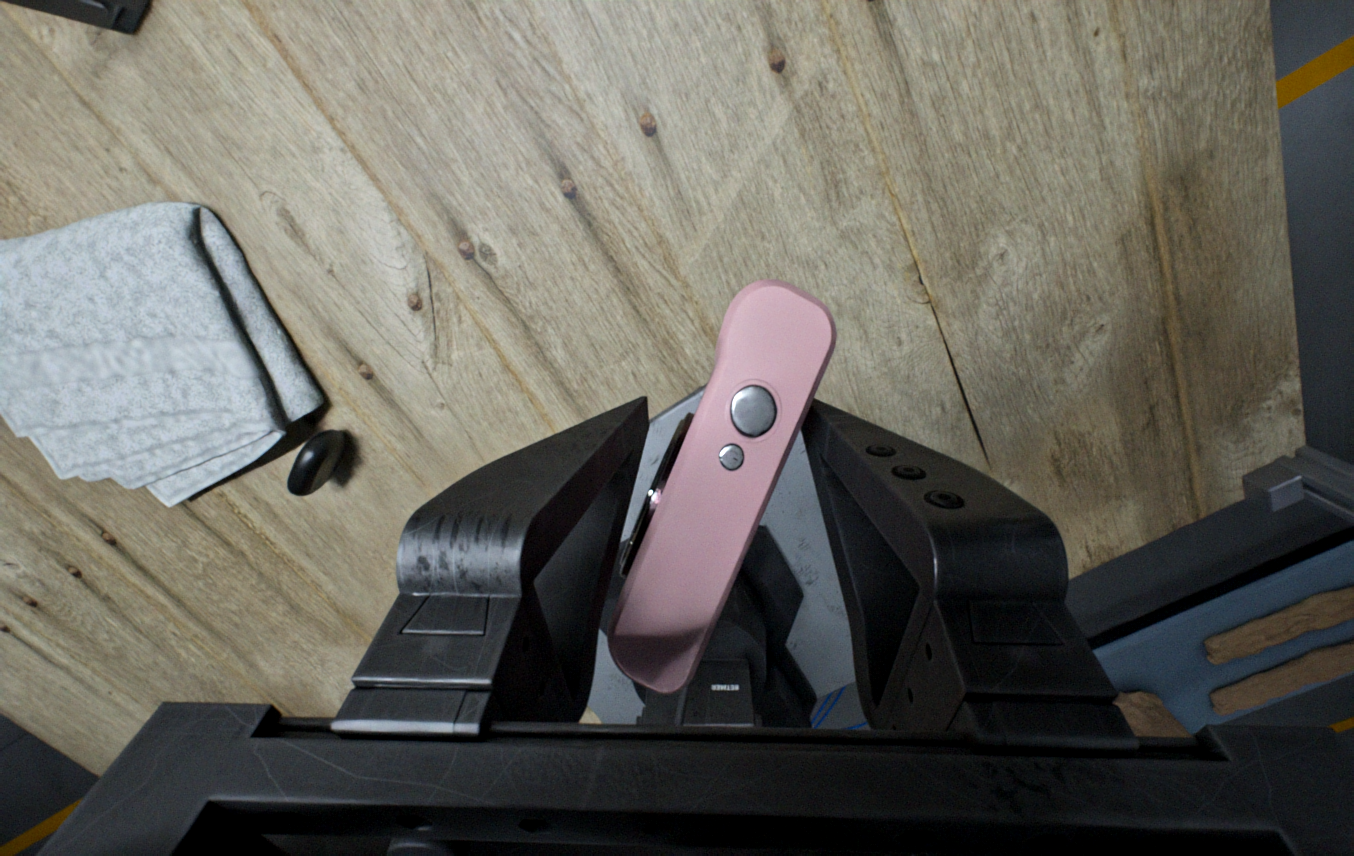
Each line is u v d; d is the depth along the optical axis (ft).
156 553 1.629
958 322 1.388
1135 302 1.375
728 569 0.396
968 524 0.238
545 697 0.275
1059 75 1.171
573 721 0.325
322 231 1.271
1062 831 0.177
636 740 0.205
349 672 1.839
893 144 1.220
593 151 1.214
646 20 1.118
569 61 1.145
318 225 1.266
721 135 1.206
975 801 0.179
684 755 0.192
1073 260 1.330
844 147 1.220
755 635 1.422
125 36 1.113
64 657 1.788
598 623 0.365
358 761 0.192
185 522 1.587
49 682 1.832
